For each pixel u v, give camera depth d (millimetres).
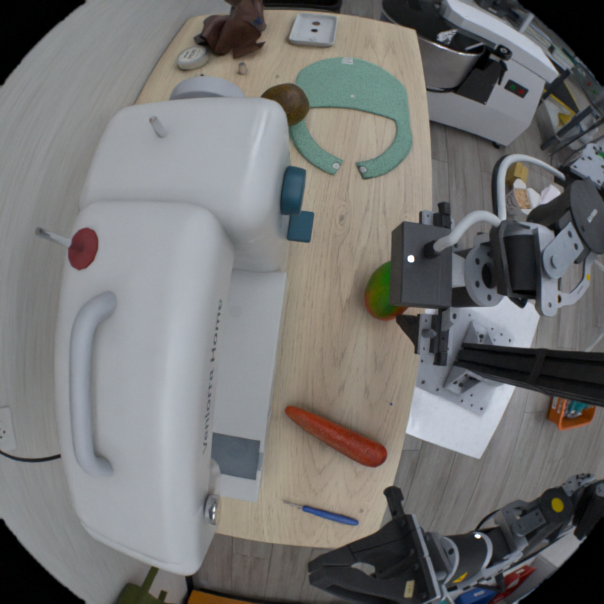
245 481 355
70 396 135
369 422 444
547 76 612
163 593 644
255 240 233
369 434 443
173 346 171
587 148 200
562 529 171
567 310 1210
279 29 495
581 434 1160
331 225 463
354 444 405
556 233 203
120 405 165
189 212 178
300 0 830
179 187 190
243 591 1104
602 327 1204
